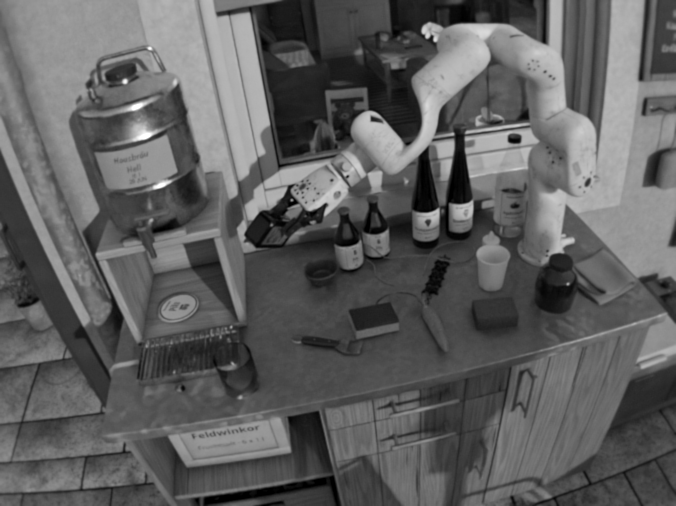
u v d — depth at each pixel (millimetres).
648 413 1740
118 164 966
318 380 1072
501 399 1183
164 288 1358
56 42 1061
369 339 1151
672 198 1643
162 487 1222
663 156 1471
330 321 1213
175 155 1012
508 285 1236
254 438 1302
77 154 1234
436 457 1285
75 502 1754
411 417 1159
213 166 1322
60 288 1508
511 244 1366
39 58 1073
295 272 1381
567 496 1577
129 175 981
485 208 1535
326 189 1104
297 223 1106
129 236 1083
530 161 1170
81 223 1347
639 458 1628
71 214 1260
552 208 1189
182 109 1009
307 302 1277
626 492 1534
